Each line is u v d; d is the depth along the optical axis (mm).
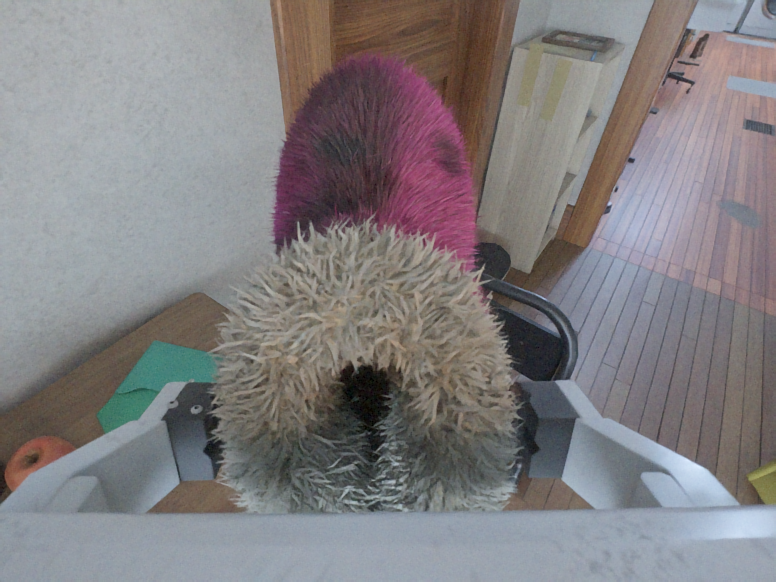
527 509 459
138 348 608
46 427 513
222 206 726
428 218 135
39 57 440
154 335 627
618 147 1745
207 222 714
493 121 1579
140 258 638
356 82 144
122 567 52
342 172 130
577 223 2029
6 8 403
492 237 1920
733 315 1751
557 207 2004
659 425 1363
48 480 74
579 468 94
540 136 1550
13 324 528
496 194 1788
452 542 55
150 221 627
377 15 979
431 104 152
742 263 2019
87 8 456
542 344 674
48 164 488
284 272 78
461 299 81
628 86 1609
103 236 578
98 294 606
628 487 84
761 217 2342
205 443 94
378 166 132
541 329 659
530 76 1457
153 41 526
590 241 2113
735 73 4600
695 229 2228
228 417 85
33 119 458
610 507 89
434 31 1202
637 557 53
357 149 135
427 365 76
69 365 614
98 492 74
